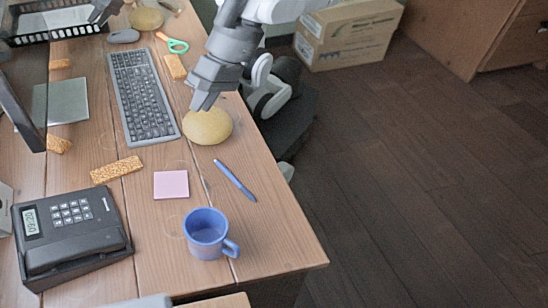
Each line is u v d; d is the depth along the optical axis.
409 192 1.628
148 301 0.517
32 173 1.008
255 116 1.691
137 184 0.954
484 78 2.094
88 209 0.873
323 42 2.060
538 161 1.685
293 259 0.786
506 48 1.893
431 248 1.448
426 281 1.365
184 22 1.494
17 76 0.844
